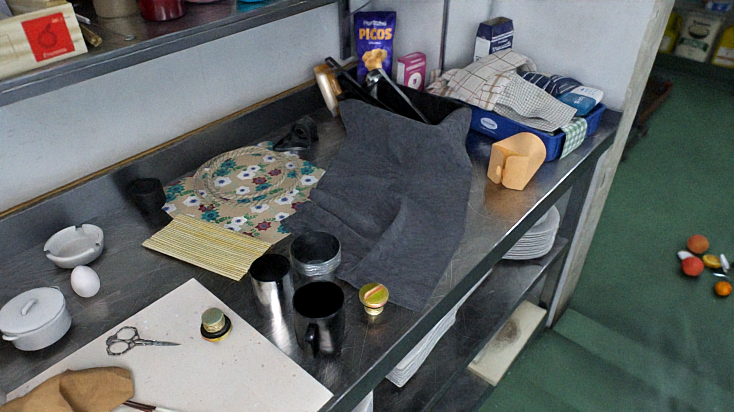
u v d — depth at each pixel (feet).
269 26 4.297
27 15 2.085
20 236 3.365
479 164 4.235
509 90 4.339
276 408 2.492
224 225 3.611
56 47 2.215
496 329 4.655
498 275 5.087
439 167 4.069
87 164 3.593
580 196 5.183
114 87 3.518
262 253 3.322
